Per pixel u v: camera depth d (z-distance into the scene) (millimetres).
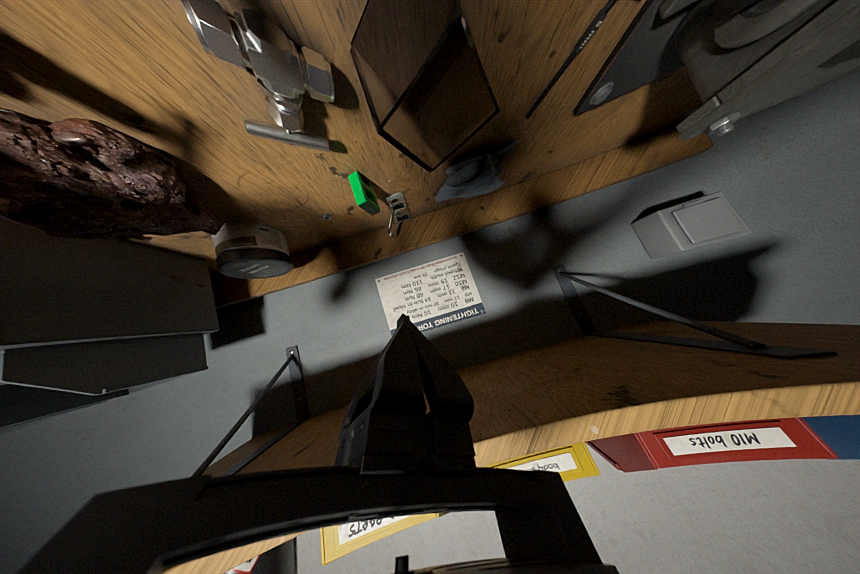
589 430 179
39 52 175
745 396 178
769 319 417
